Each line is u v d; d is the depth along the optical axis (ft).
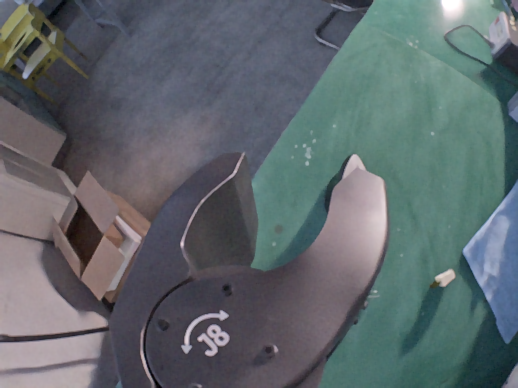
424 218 1.301
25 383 1.343
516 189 1.108
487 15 1.544
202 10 6.025
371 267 0.255
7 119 3.803
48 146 5.156
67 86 6.674
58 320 2.785
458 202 1.267
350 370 1.166
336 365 1.194
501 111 1.305
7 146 3.730
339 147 1.521
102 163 5.330
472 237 1.190
